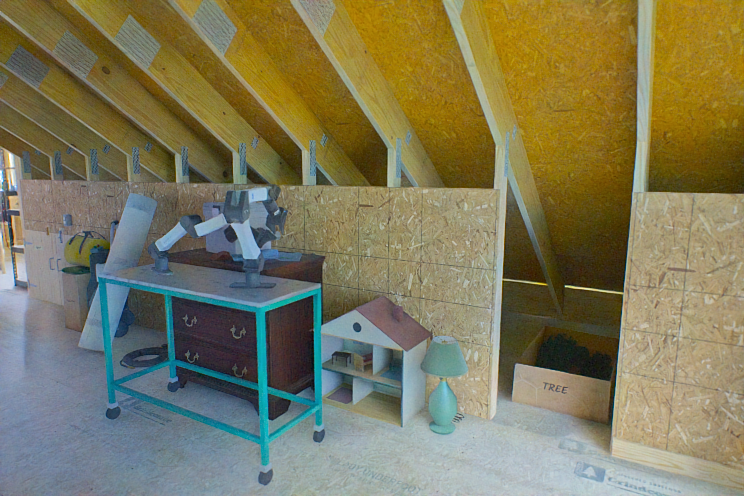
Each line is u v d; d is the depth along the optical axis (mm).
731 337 1975
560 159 2710
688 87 2024
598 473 2128
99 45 3039
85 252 3927
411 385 2559
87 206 4318
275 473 2120
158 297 3950
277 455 2255
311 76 2695
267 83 2651
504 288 4590
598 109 2285
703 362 2037
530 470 2148
